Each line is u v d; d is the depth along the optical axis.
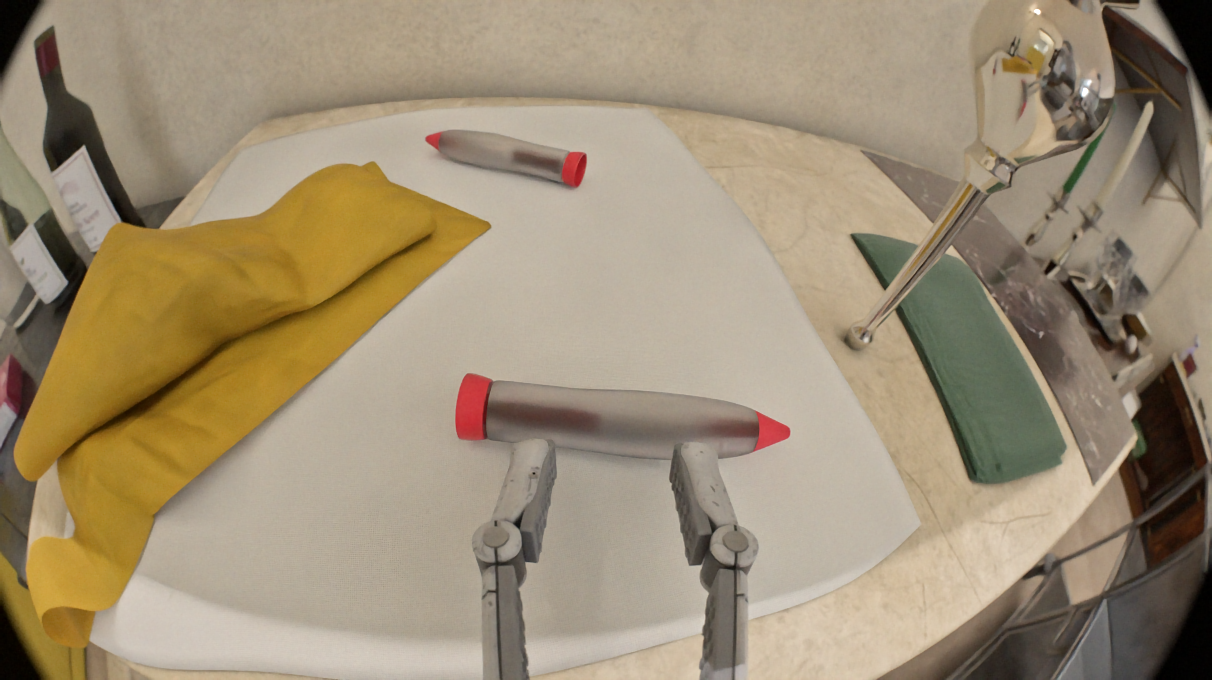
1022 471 0.150
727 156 0.326
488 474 0.137
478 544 0.082
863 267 0.250
